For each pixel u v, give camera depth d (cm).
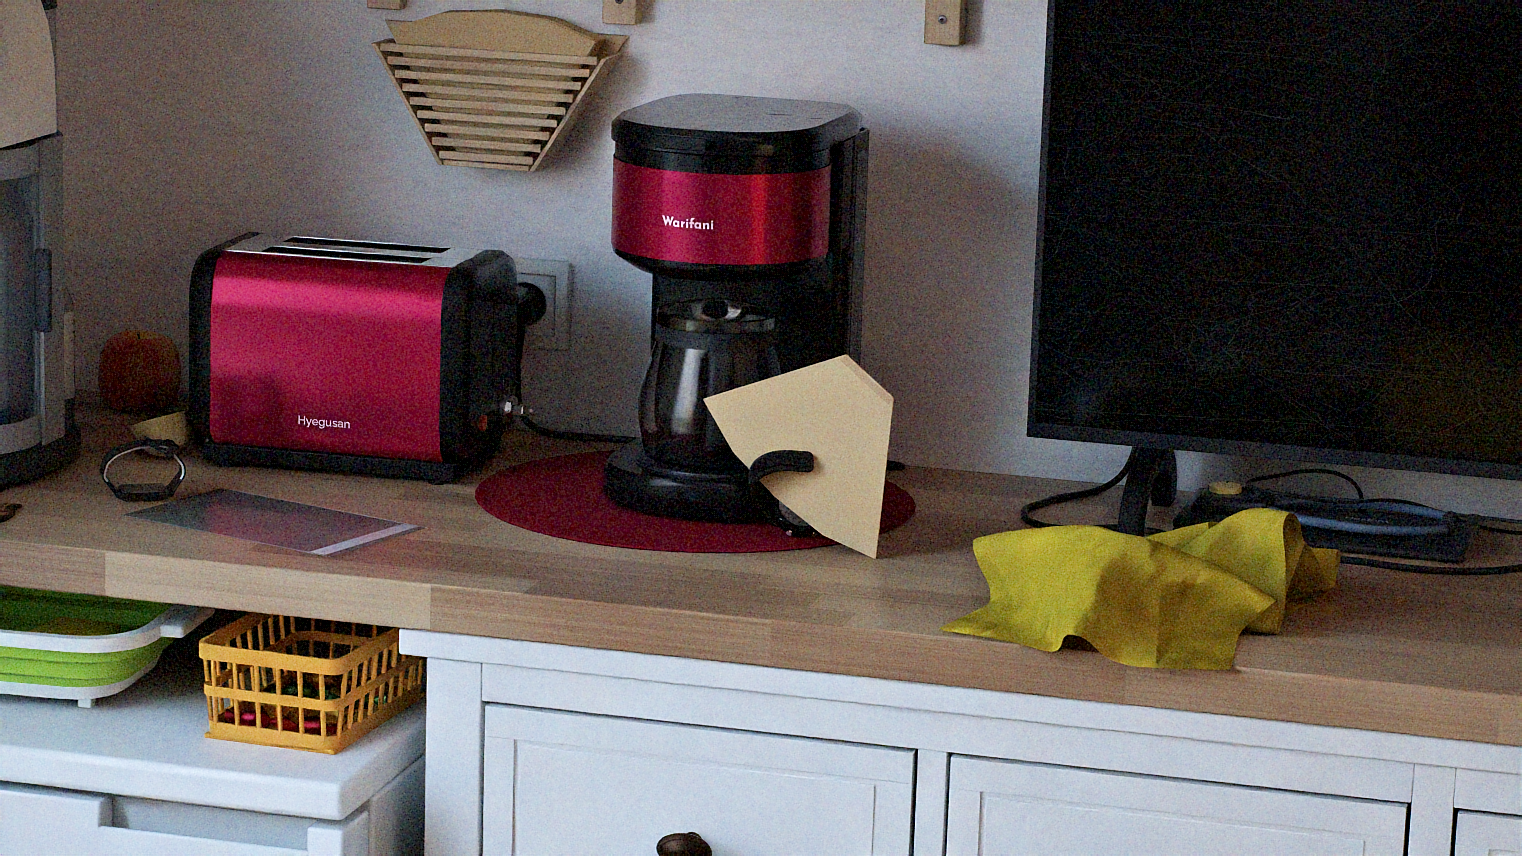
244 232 354.2
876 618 290.2
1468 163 309.2
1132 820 285.6
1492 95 307.6
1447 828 279.6
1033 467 339.1
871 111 336.6
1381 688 277.9
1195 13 312.5
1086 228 318.3
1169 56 313.7
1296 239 314.0
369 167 349.8
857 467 307.3
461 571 299.8
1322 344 315.1
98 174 356.9
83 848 299.5
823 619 289.4
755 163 309.5
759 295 327.5
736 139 308.4
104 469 317.1
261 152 352.2
